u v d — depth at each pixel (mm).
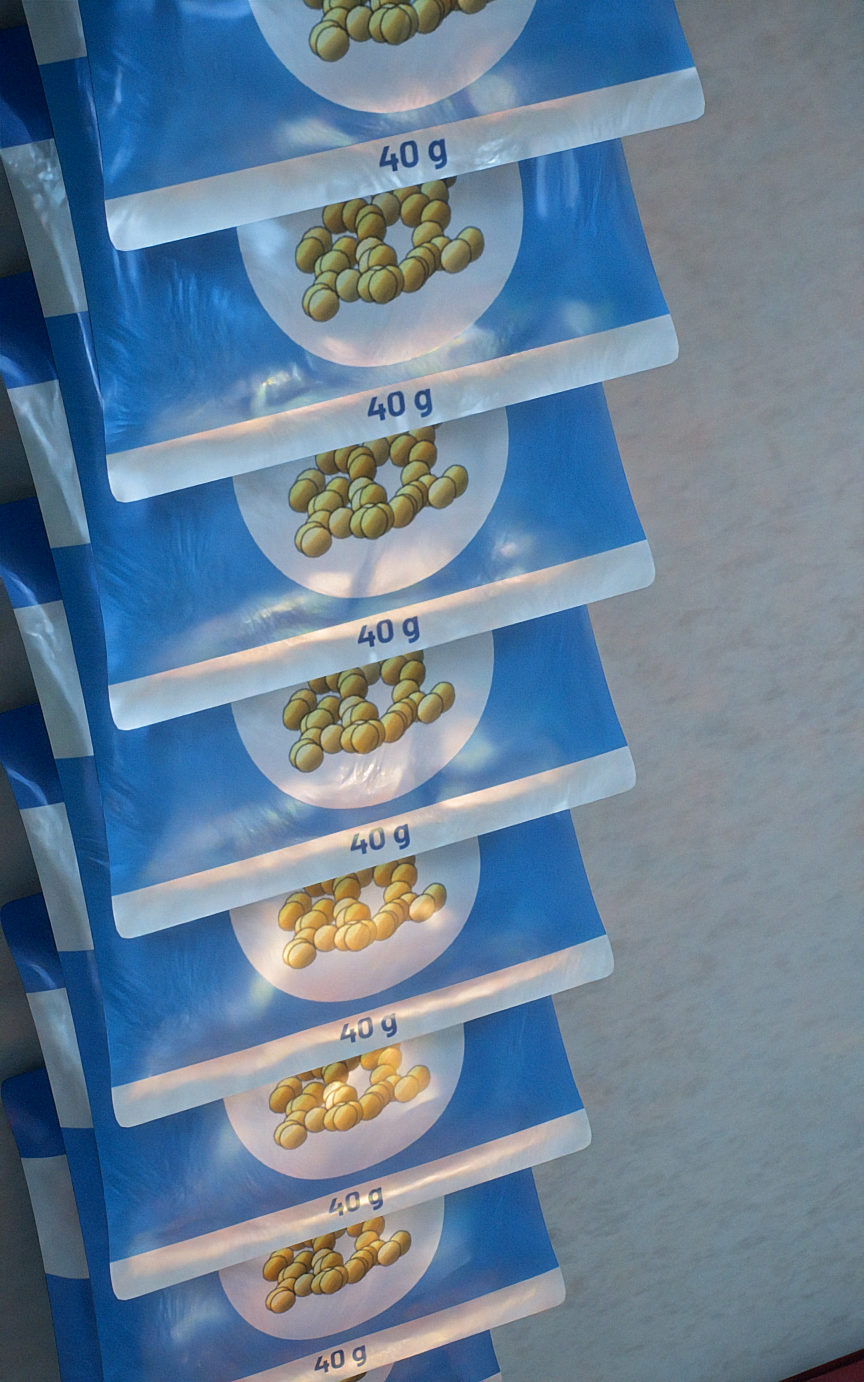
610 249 1004
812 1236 1476
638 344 1017
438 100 942
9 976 1199
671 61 969
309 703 1059
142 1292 1161
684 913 1330
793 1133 1432
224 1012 1108
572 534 1052
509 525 1041
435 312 985
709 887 1328
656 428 1189
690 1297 1462
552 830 1142
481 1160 1198
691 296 1164
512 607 1053
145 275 955
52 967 1171
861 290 1195
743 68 1121
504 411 1031
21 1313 1293
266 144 928
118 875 1058
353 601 1030
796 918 1359
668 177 1132
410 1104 1172
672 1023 1362
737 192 1148
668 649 1249
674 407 1188
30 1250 1277
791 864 1341
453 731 1081
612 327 1012
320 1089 1157
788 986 1380
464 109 947
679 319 1167
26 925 1169
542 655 1088
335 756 1068
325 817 1075
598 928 1160
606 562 1062
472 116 949
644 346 1018
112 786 1053
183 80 914
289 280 964
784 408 1210
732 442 1208
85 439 1000
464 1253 1235
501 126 954
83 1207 1189
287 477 1008
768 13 1113
